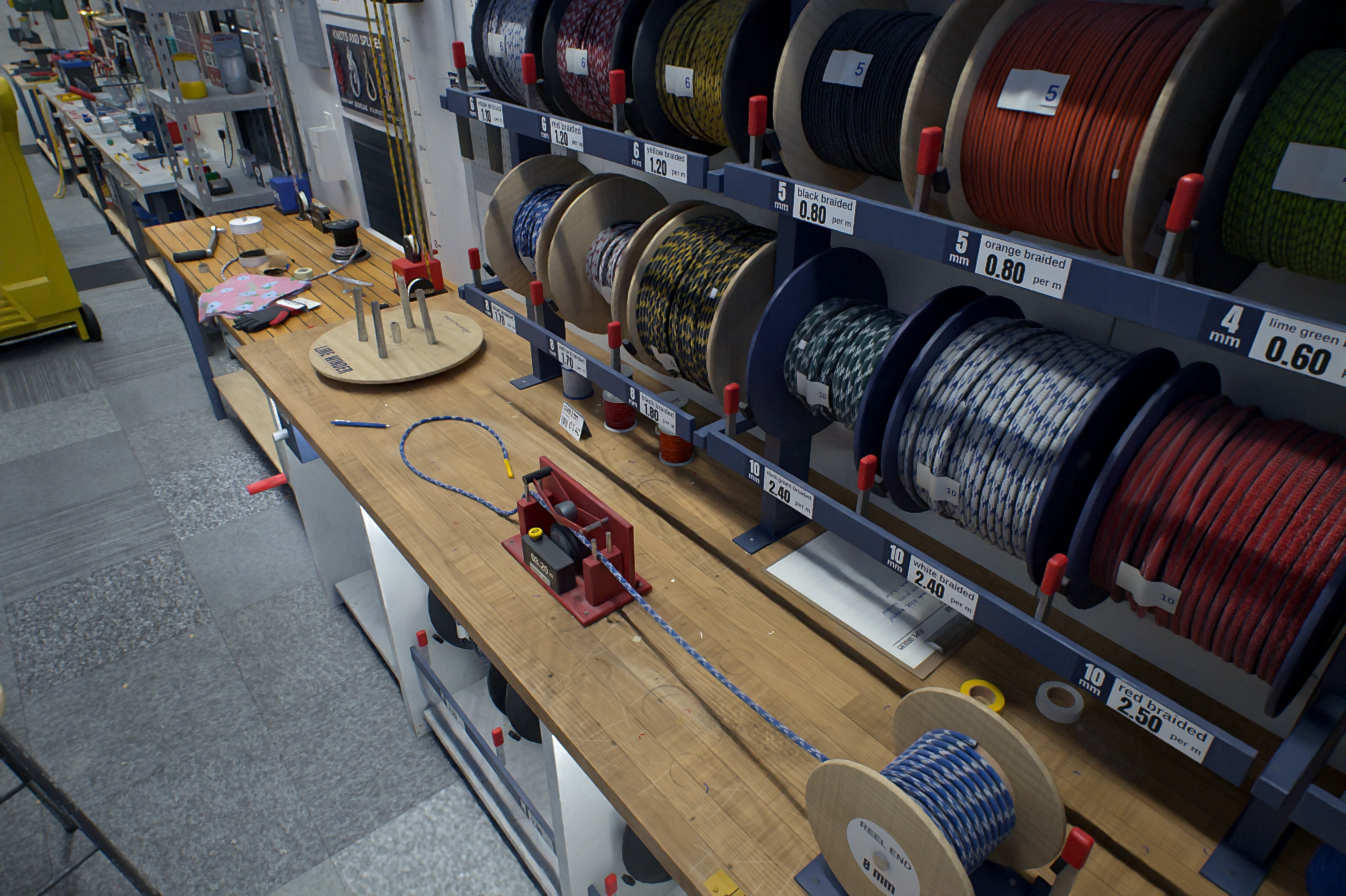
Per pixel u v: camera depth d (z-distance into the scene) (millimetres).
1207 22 693
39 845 1948
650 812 1015
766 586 1365
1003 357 974
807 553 1429
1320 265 700
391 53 2190
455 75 2108
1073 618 1297
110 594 2689
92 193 6194
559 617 1306
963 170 876
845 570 1390
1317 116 661
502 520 1522
